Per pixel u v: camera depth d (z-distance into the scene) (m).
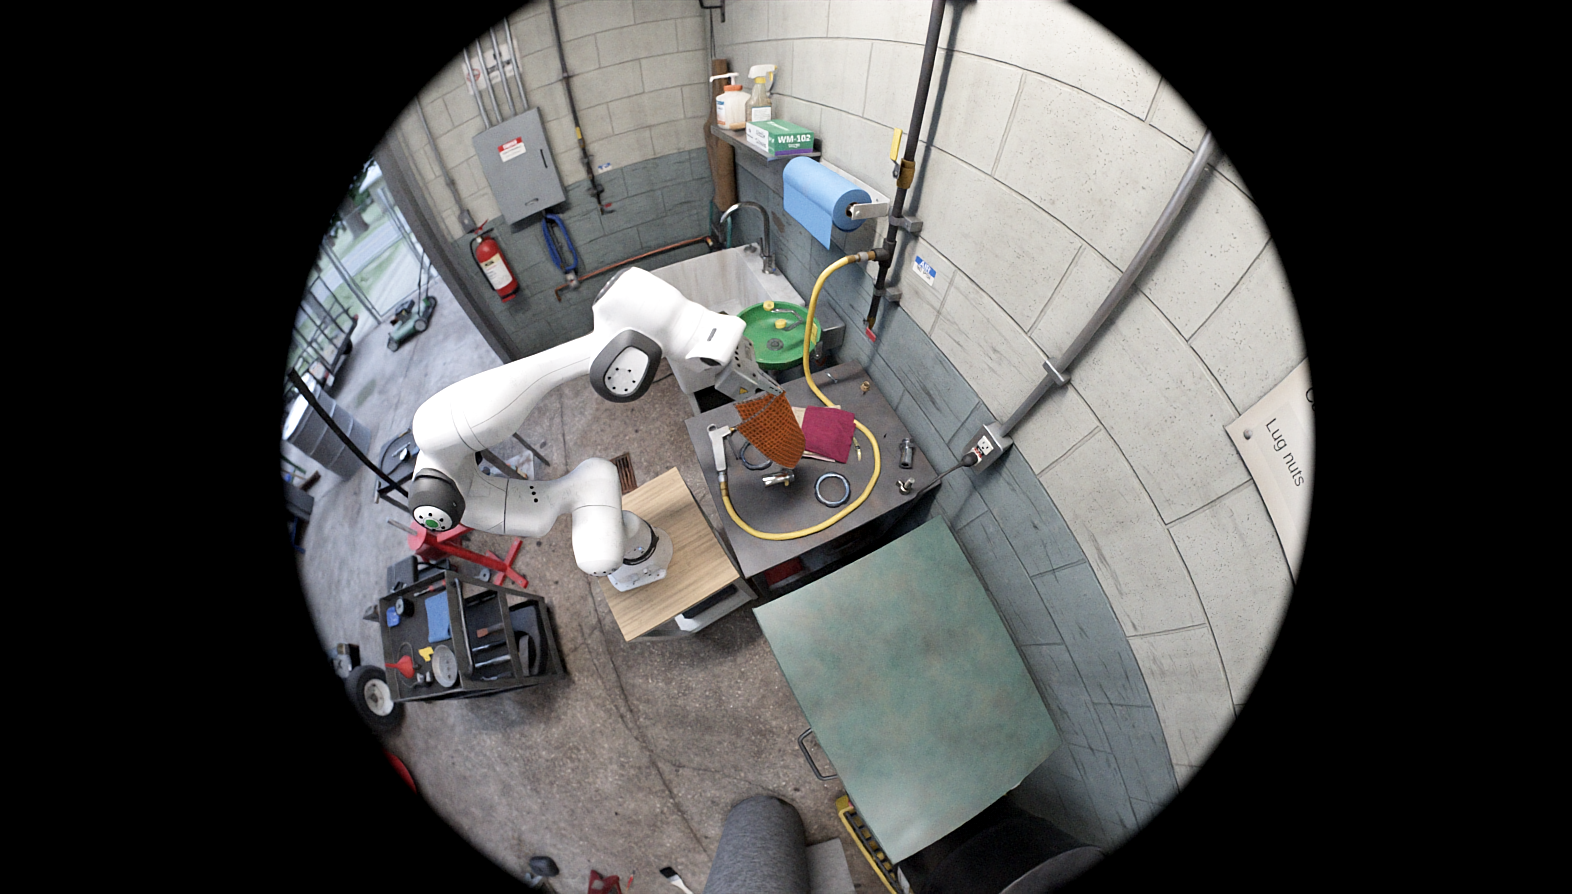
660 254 2.077
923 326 0.793
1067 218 0.358
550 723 1.182
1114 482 0.444
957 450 0.849
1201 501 0.290
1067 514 0.564
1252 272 0.145
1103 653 0.508
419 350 2.446
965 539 0.939
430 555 1.410
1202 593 0.289
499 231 1.353
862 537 1.579
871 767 0.590
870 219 0.787
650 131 1.365
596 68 0.924
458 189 1.010
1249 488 0.211
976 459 0.709
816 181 0.710
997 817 0.628
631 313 0.392
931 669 0.708
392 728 0.832
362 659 0.991
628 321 0.398
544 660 1.235
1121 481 0.430
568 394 2.161
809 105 0.737
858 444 1.000
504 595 1.110
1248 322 0.172
